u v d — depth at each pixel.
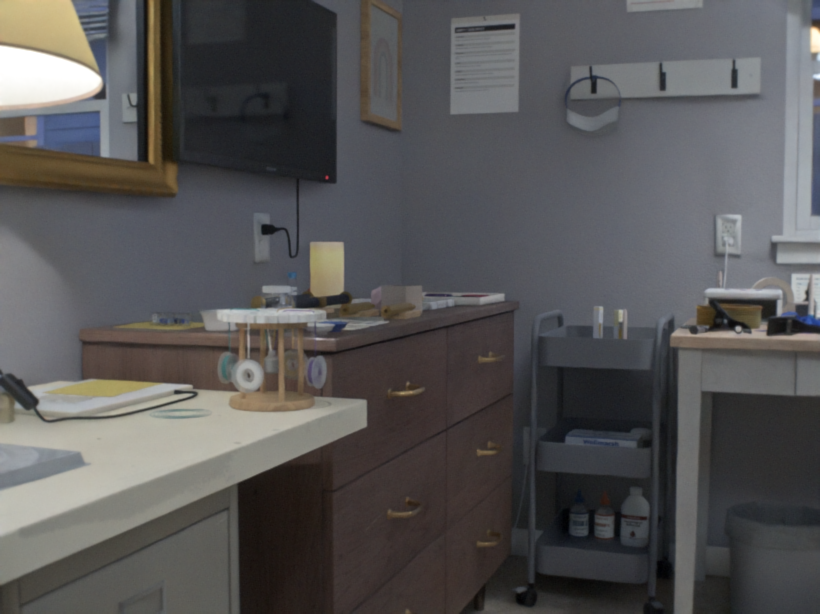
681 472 2.374
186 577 1.054
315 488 1.591
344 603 1.638
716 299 2.804
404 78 3.199
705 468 2.891
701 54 2.895
